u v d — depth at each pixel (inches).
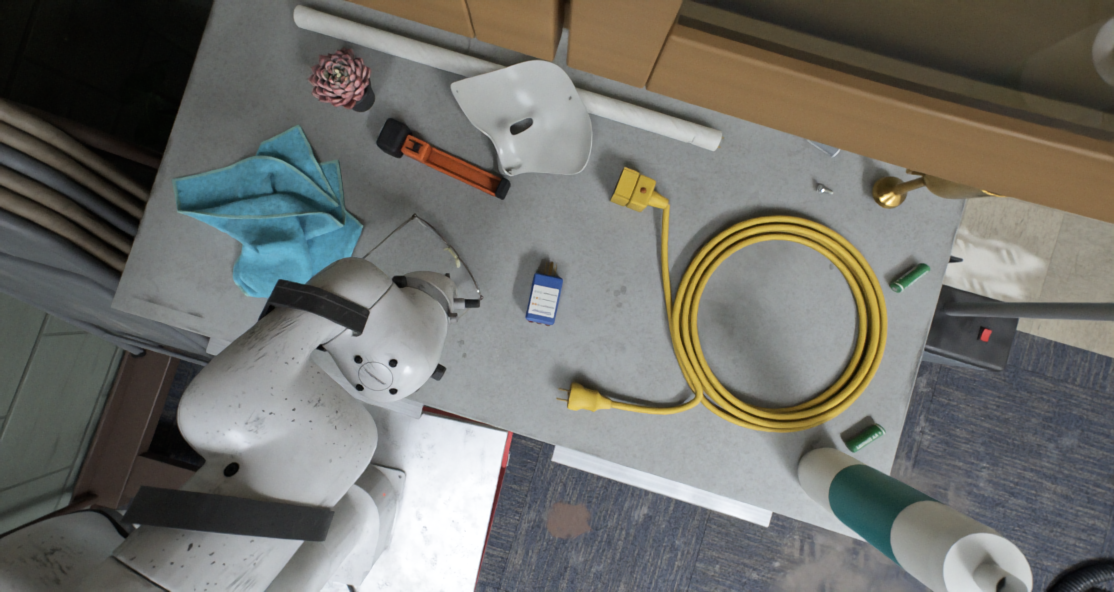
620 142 23.69
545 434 23.19
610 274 23.45
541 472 58.86
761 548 58.31
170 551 9.16
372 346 13.30
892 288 23.09
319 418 11.40
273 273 22.66
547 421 23.21
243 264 22.58
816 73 6.72
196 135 23.86
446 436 27.99
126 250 27.25
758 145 23.63
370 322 13.35
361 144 23.78
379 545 25.57
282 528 10.22
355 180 23.72
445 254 23.55
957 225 23.41
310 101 23.88
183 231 23.69
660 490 24.52
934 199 23.47
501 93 23.01
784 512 22.97
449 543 27.76
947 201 23.46
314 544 20.69
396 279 15.77
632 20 6.63
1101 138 7.28
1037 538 58.15
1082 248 59.37
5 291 37.49
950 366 58.96
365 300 13.32
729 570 58.25
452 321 16.91
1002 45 7.86
